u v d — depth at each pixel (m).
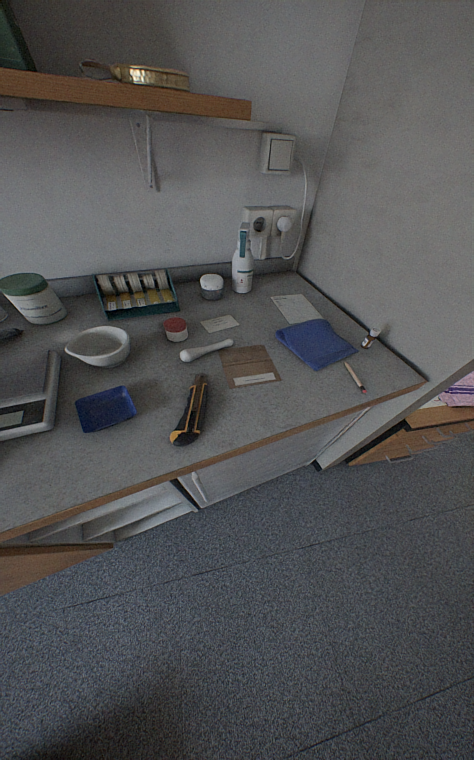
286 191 0.650
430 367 0.550
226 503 1.115
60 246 0.558
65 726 0.695
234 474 0.739
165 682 0.762
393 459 1.329
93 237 0.568
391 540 1.071
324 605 0.912
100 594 0.881
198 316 0.626
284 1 0.407
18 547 0.490
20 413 0.376
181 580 0.925
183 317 0.618
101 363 0.449
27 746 0.670
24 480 0.339
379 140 0.493
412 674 0.816
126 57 0.392
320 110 0.540
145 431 0.403
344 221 0.630
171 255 0.669
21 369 0.422
